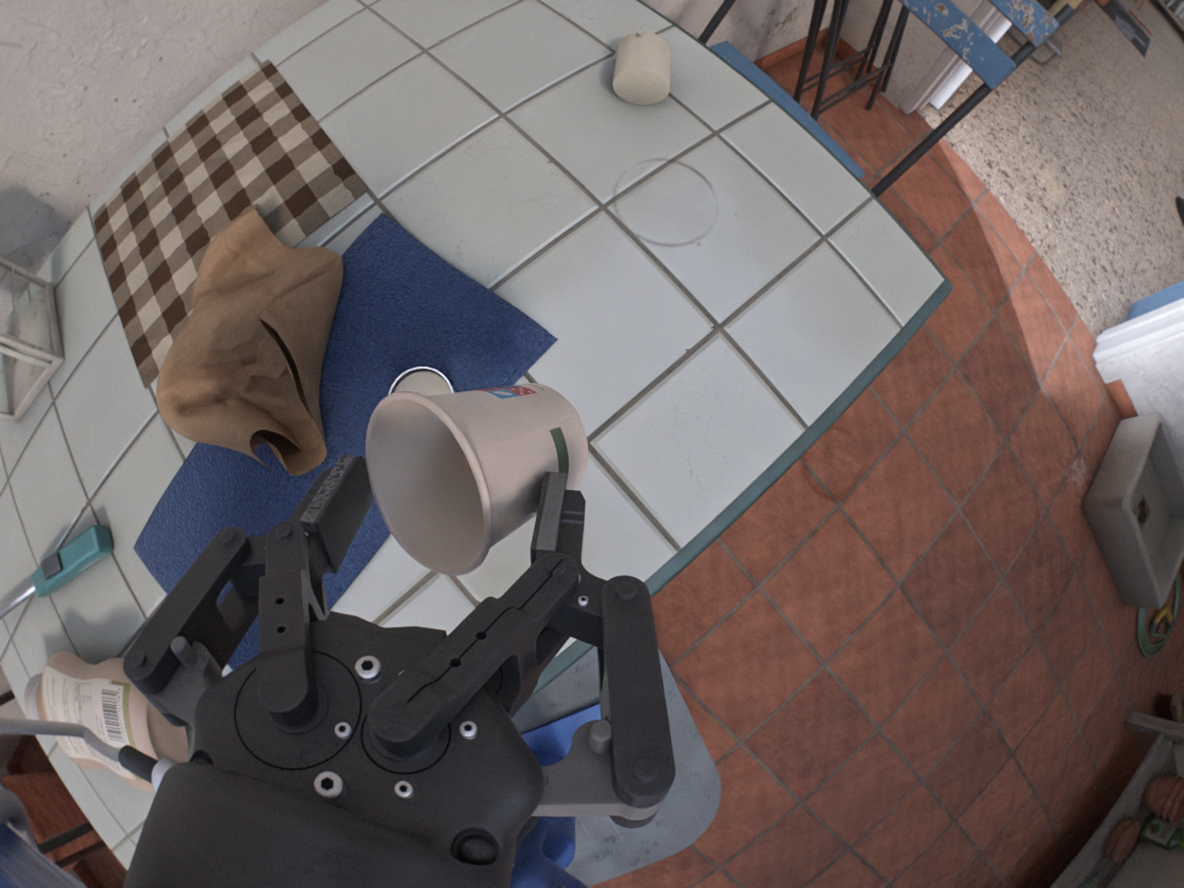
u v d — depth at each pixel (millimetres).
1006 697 1019
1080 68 1400
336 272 295
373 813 81
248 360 280
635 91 332
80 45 206
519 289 324
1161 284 1240
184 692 99
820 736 998
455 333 317
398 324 317
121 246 318
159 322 311
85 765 220
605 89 349
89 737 80
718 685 1007
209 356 262
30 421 295
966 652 1032
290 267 287
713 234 335
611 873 670
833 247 339
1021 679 1026
